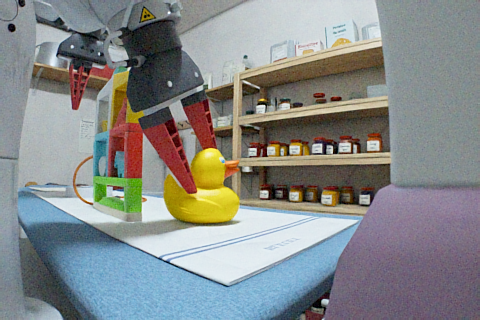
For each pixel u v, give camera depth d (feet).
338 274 0.262
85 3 0.702
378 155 3.698
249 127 6.099
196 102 1.036
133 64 0.759
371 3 4.779
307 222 1.048
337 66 4.880
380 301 0.230
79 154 6.674
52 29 5.947
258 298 0.397
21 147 5.467
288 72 5.332
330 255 0.626
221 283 0.451
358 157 3.894
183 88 0.885
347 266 0.257
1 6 0.291
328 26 5.098
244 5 7.049
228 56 7.306
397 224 0.229
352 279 0.252
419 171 0.220
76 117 6.611
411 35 0.226
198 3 7.097
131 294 0.383
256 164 5.139
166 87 0.800
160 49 0.800
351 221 1.049
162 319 0.317
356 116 4.823
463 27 0.193
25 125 5.544
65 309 0.848
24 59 0.360
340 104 4.120
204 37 8.054
